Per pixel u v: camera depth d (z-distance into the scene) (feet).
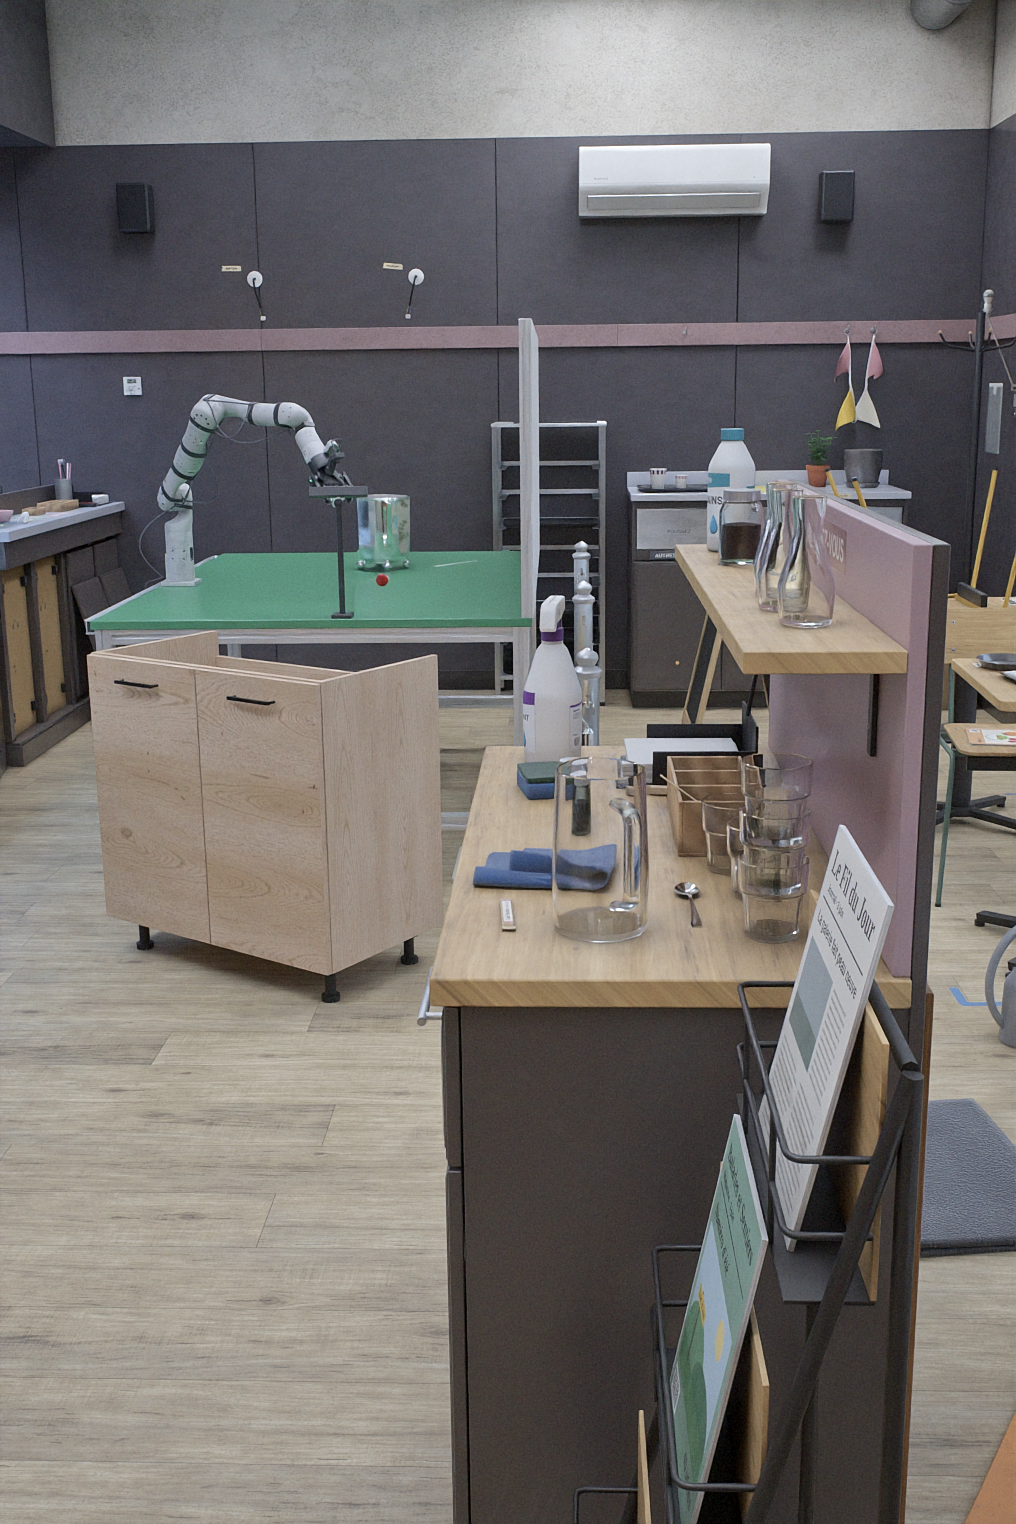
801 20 23.158
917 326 24.060
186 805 12.942
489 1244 5.264
